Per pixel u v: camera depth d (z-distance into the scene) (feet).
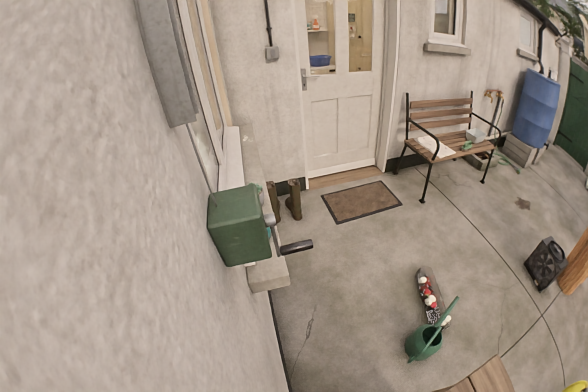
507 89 6.657
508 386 0.880
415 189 6.909
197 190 1.249
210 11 3.702
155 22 0.680
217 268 1.280
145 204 0.629
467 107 6.817
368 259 5.197
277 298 4.676
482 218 5.610
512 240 4.815
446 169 7.570
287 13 4.249
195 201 1.168
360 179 7.562
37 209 0.231
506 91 6.709
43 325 0.175
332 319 4.202
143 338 0.426
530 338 2.743
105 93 0.469
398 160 7.214
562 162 7.208
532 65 6.072
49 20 0.203
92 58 0.399
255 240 1.392
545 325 2.751
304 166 6.845
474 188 6.626
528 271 3.966
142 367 0.373
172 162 0.933
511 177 6.829
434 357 3.257
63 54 0.286
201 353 0.703
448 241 5.233
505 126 7.885
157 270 0.605
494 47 5.448
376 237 5.666
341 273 5.000
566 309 2.658
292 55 4.864
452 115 6.895
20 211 0.192
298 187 5.683
